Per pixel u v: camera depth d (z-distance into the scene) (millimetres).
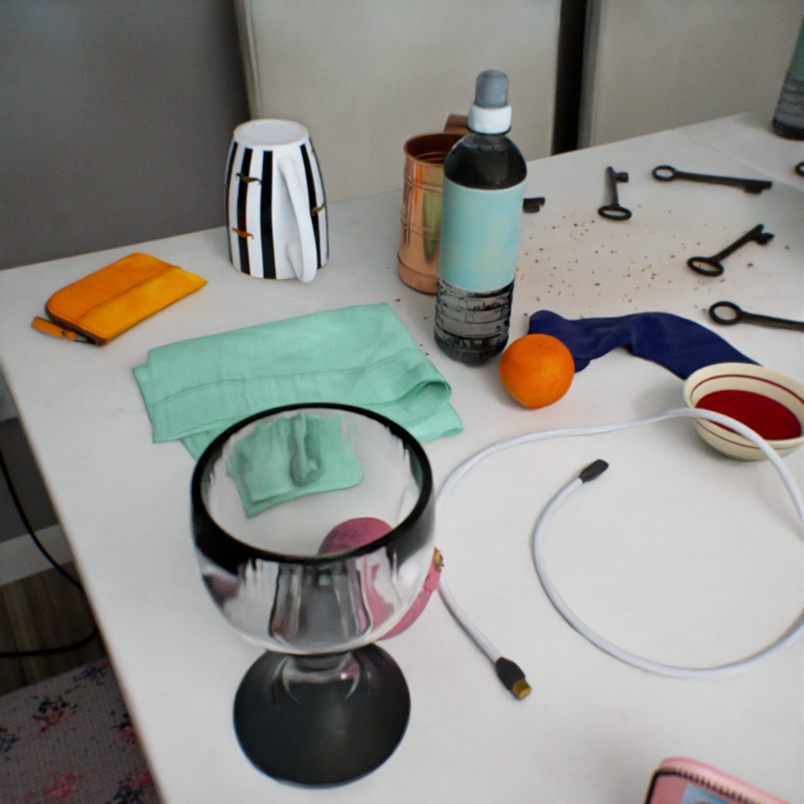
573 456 687
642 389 755
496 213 689
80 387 738
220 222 1415
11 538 1545
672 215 1009
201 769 484
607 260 926
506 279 731
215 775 481
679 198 1043
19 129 1209
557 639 554
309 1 1171
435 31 1273
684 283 893
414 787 479
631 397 746
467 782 481
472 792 477
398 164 1330
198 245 929
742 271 914
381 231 964
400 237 865
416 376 705
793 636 555
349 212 997
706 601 581
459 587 583
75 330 777
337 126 1258
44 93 1201
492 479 664
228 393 708
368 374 732
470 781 482
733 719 516
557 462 681
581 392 750
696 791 415
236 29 1273
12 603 1538
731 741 506
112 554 599
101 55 1209
